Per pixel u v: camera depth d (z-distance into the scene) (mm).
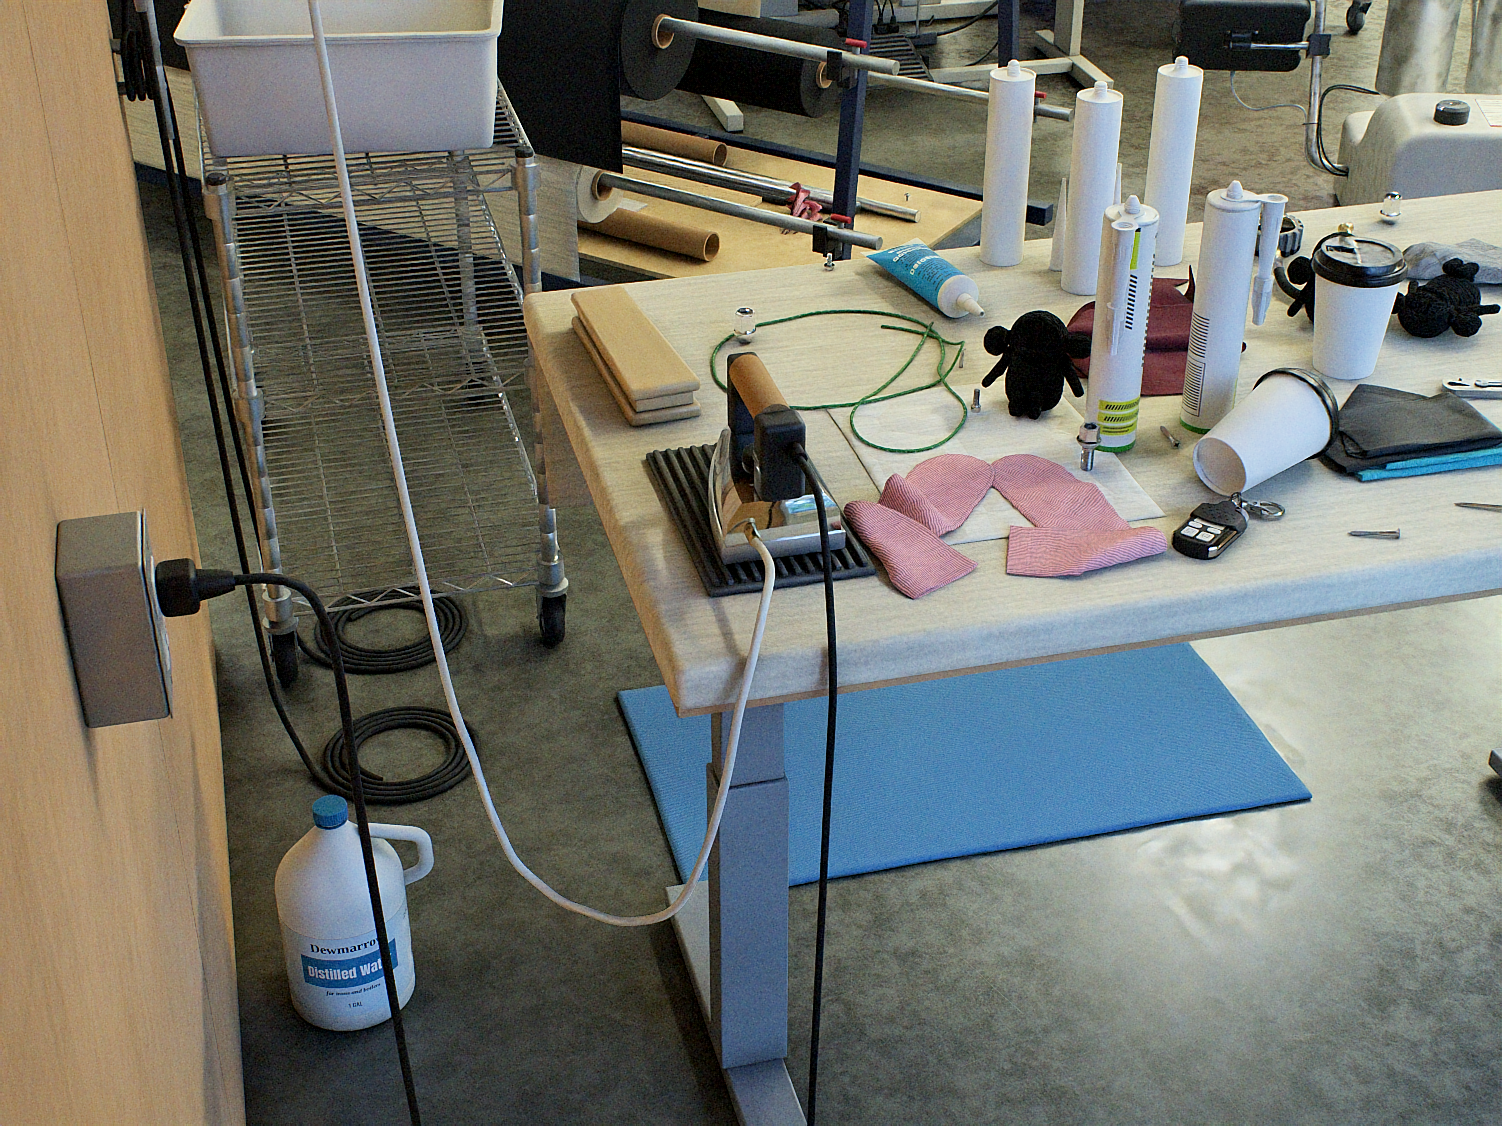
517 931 2693
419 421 3555
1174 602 1772
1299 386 1921
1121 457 1983
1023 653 1756
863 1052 2506
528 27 3720
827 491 1914
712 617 1744
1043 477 1940
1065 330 2025
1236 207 1901
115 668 1279
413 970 2586
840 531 1806
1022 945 2668
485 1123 2411
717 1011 2400
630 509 1900
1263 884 2770
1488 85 4580
